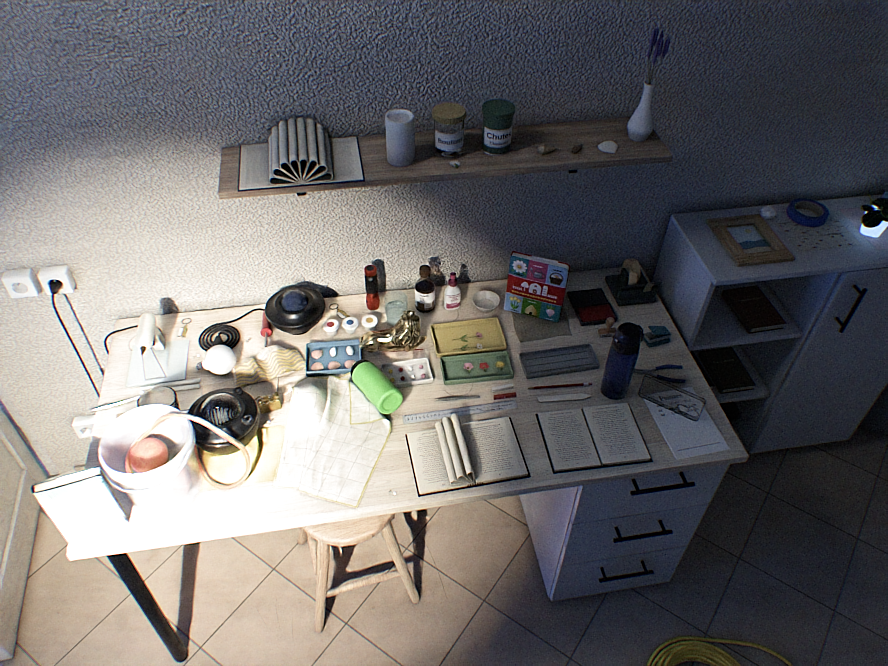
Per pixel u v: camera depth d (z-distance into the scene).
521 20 1.680
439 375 1.946
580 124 1.881
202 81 1.649
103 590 2.277
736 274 1.959
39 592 2.268
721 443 1.803
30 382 2.205
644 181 2.076
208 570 2.330
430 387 1.915
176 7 1.529
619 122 1.893
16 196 1.767
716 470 1.860
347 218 1.985
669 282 2.217
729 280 1.944
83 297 2.016
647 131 1.799
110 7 1.506
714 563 2.380
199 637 2.178
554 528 2.112
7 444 2.305
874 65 1.937
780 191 2.195
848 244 2.061
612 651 2.172
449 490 1.688
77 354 2.019
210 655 2.142
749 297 2.296
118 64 1.590
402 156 1.701
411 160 1.722
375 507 1.656
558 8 1.675
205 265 2.012
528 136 1.833
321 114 1.757
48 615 2.217
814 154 2.117
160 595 2.269
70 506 1.506
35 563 2.336
